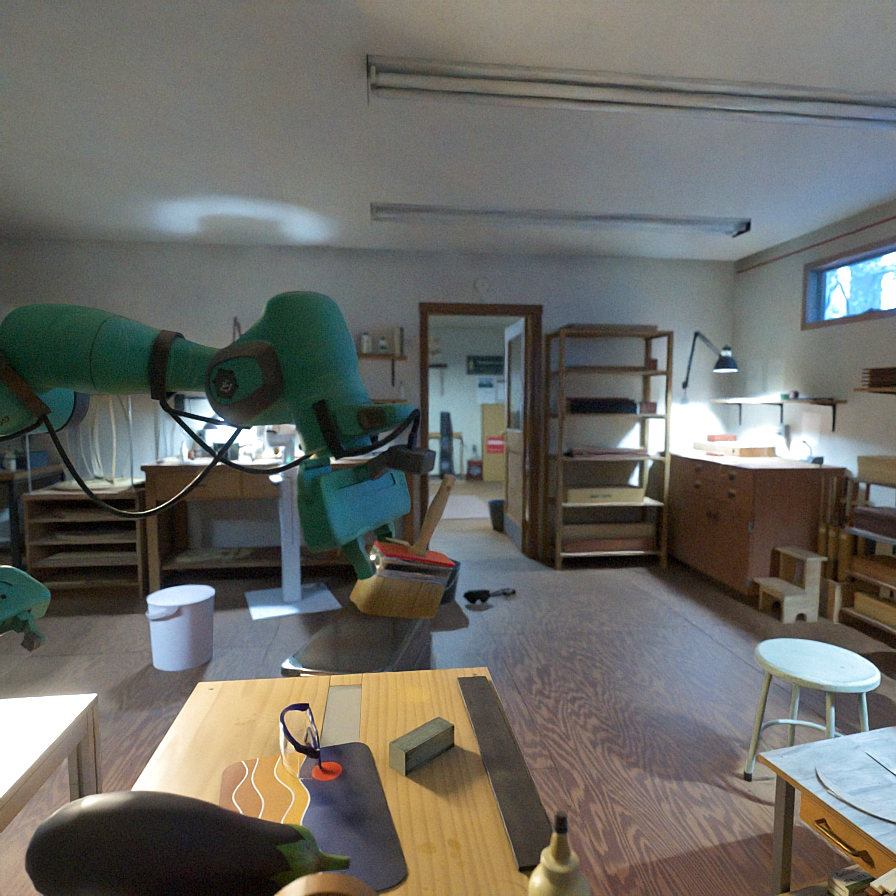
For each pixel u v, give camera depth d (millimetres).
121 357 724
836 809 1262
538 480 4919
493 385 9877
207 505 4627
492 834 723
